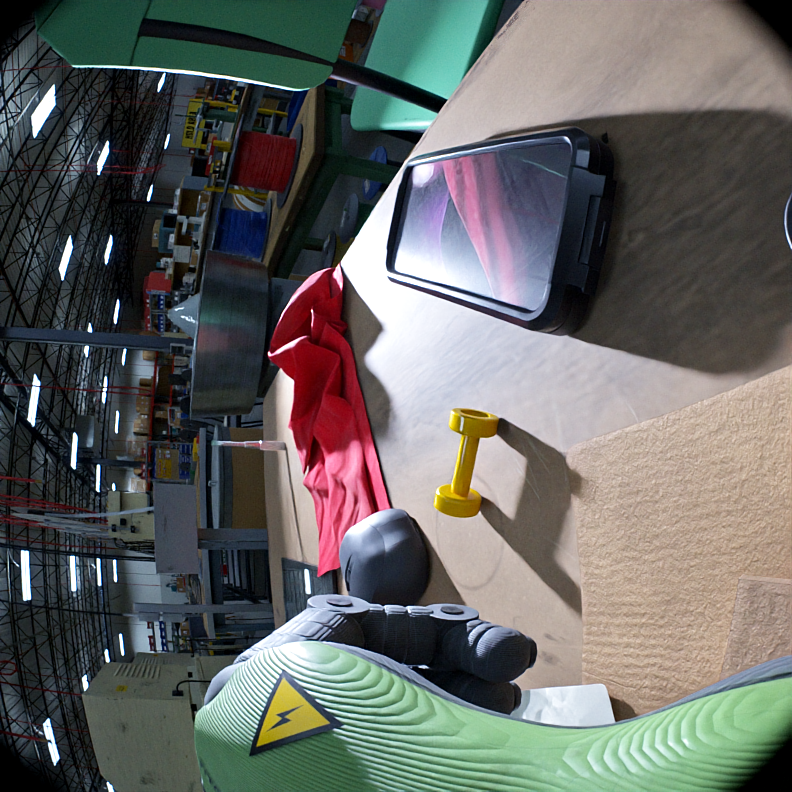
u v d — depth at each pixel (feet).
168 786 3.223
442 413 0.922
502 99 0.766
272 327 3.831
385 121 1.835
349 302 1.457
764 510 0.327
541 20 0.642
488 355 0.797
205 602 7.356
